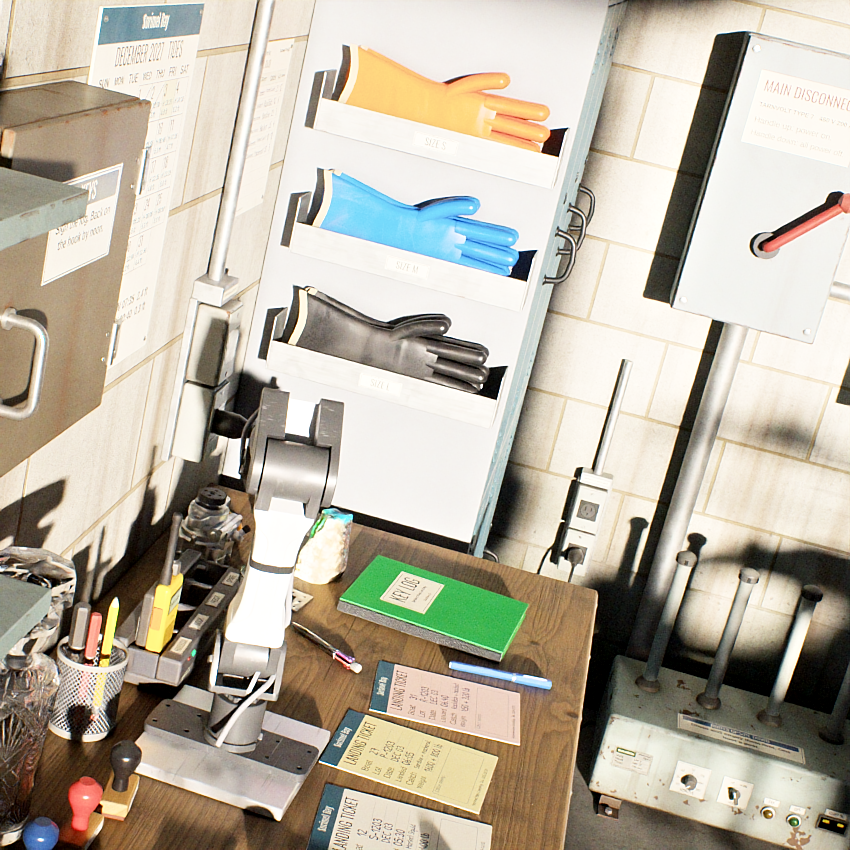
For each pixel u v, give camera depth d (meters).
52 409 1.420
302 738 1.820
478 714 2.003
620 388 3.718
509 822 1.778
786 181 3.379
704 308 3.488
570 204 2.948
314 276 2.510
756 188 3.394
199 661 1.971
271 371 2.569
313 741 1.819
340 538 2.273
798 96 3.325
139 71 1.658
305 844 1.646
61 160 1.275
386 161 2.437
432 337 2.474
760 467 3.746
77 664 1.703
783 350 3.657
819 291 3.434
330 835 1.670
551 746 1.969
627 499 3.826
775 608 3.841
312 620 2.155
